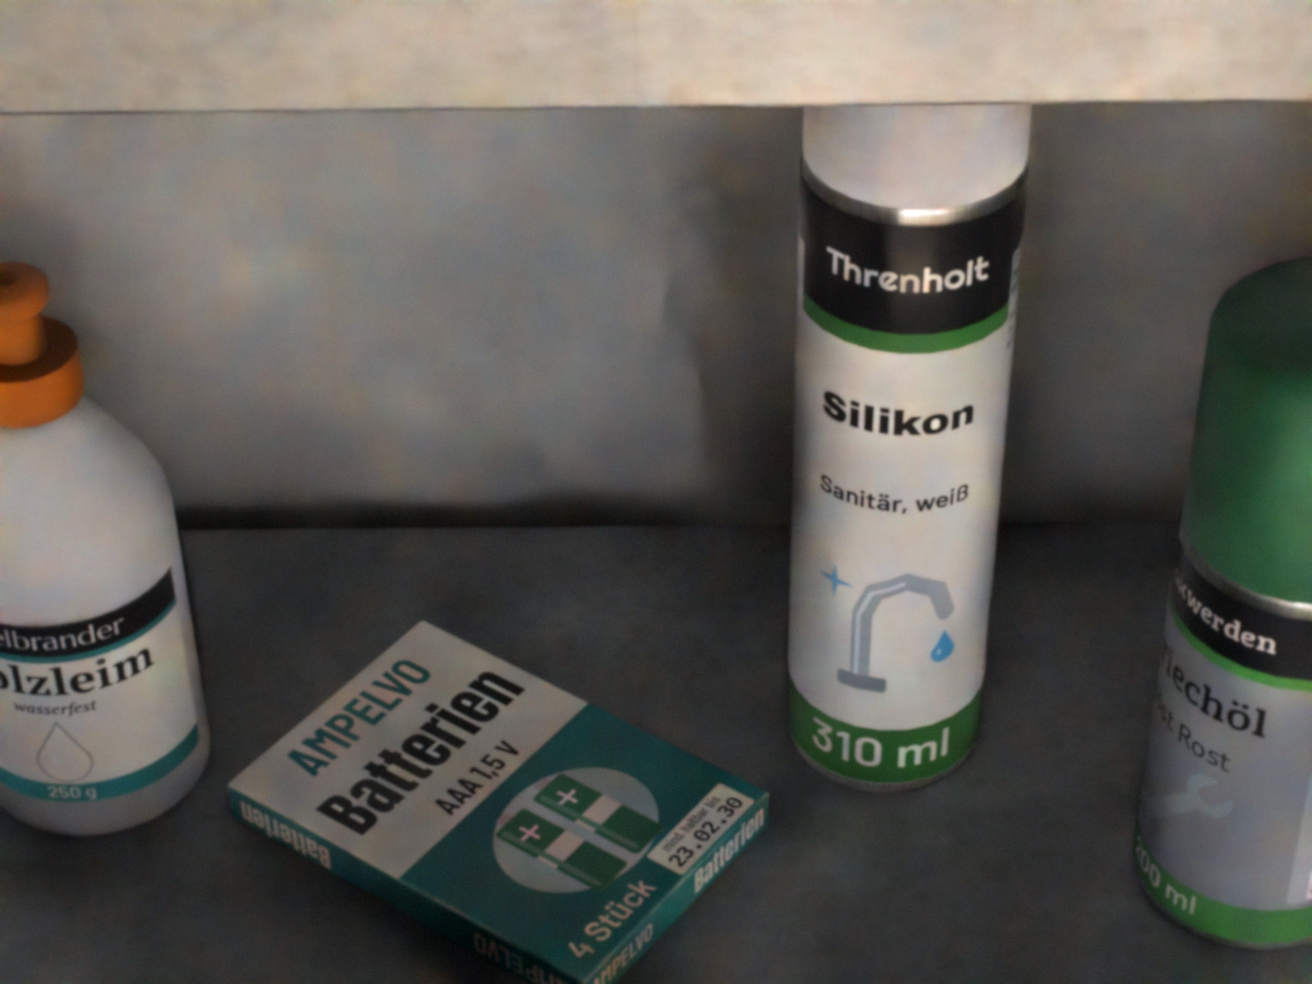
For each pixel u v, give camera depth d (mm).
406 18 270
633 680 722
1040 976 643
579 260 734
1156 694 630
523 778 678
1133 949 649
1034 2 269
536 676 724
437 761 683
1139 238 730
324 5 269
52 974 647
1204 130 709
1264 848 622
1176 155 714
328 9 269
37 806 674
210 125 708
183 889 667
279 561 761
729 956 649
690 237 730
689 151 713
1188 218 726
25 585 626
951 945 650
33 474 621
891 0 269
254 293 741
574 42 271
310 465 779
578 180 718
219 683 723
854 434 618
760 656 729
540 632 737
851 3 269
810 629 665
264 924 658
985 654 682
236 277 738
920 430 613
